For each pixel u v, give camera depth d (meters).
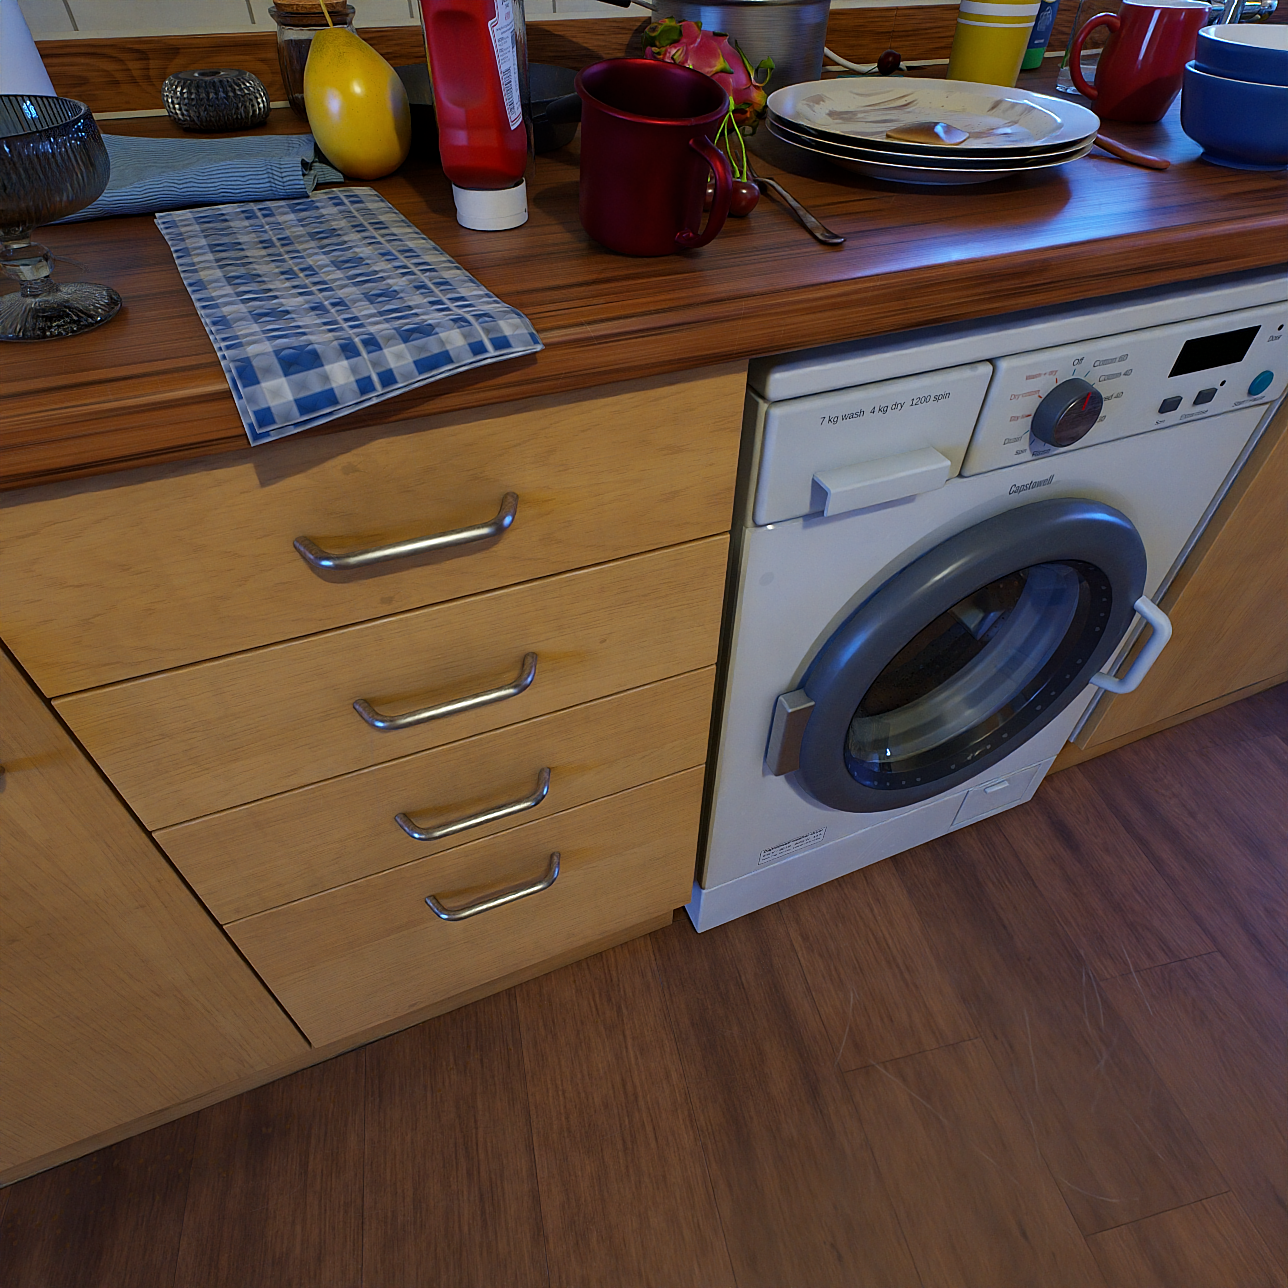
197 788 0.563
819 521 0.655
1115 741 1.354
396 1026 1.019
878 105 0.724
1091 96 0.799
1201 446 0.802
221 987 0.731
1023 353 0.620
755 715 0.807
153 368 0.383
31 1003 0.644
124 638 0.466
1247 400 0.769
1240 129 0.635
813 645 0.778
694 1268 0.862
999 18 0.769
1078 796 1.311
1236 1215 0.902
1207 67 0.640
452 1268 0.860
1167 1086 0.997
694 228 0.499
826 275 0.481
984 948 1.123
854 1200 0.908
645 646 0.650
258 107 0.718
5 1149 0.767
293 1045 0.851
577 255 0.501
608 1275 0.857
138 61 0.735
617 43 0.873
